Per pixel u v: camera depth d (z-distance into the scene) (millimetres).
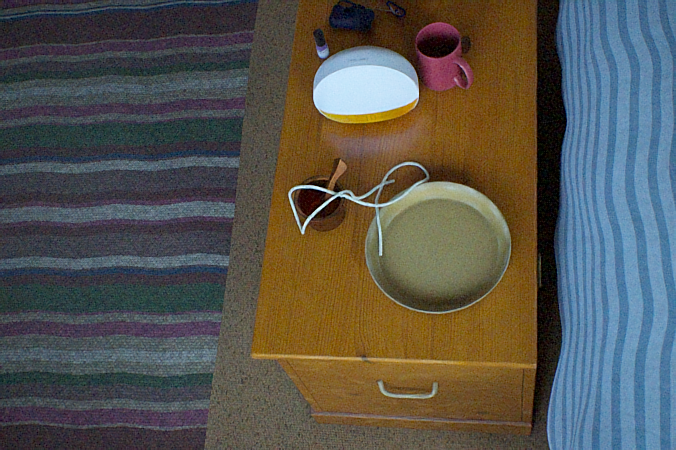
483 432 1845
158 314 2104
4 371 2113
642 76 1464
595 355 1348
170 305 2108
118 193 2273
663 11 1508
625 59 1490
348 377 1606
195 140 2300
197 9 2491
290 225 1591
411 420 1816
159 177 2270
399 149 1617
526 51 1657
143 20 2511
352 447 1887
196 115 2334
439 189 1547
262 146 2258
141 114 2369
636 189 1385
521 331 1430
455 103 1637
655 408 1238
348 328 1486
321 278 1535
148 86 2405
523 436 1833
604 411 1278
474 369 1489
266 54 2383
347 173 1615
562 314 1499
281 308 1524
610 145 1443
